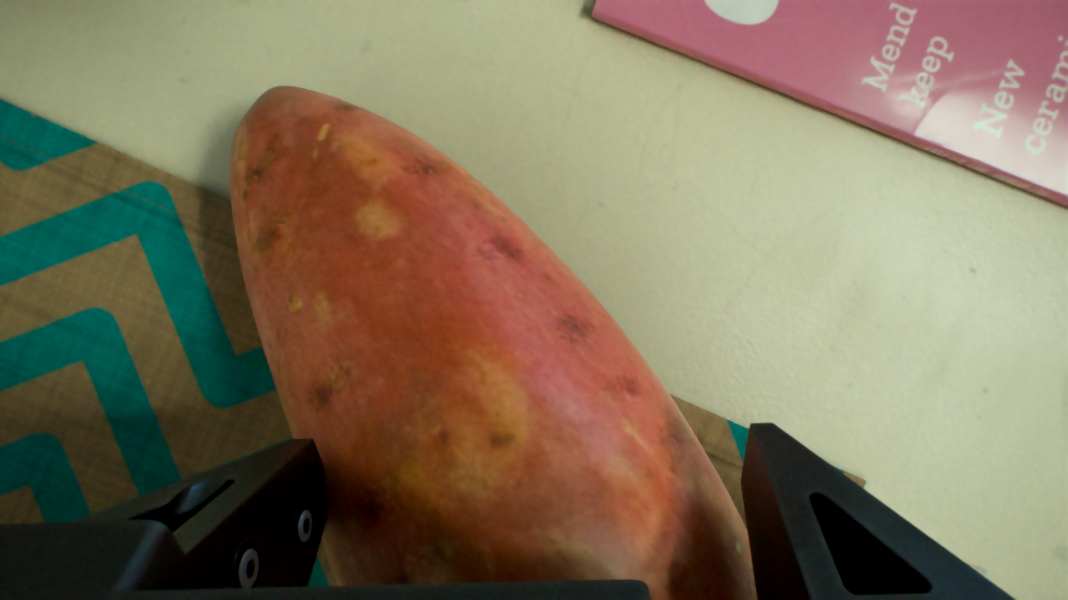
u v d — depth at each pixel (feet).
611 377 0.429
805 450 0.376
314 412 0.429
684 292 0.652
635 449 0.395
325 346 0.421
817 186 0.652
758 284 0.654
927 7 0.629
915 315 0.659
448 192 0.467
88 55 0.632
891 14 0.629
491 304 0.418
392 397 0.392
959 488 0.665
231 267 0.636
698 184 0.649
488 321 0.410
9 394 0.635
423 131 0.642
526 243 0.474
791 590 0.331
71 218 0.631
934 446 0.663
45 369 0.635
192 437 0.640
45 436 0.637
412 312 0.407
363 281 0.419
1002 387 0.663
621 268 0.650
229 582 0.306
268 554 0.344
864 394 0.660
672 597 0.365
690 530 0.386
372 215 0.437
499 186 0.645
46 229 0.631
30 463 0.637
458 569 0.363
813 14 0.627
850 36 0.629
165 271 0.635
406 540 0.384
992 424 0.664
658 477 0.392
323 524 0.419
